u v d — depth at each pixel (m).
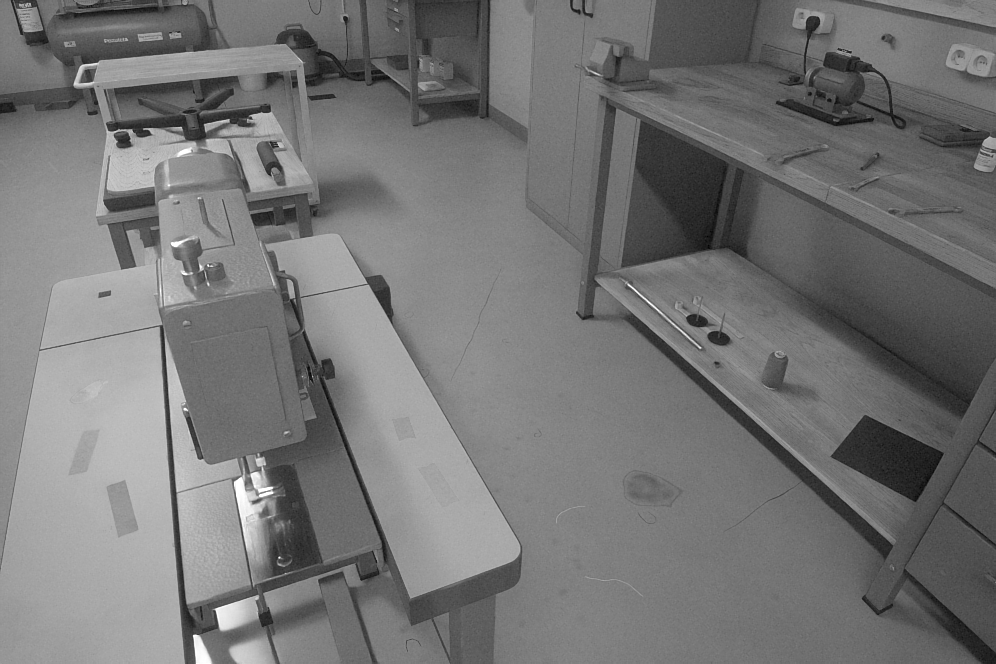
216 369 0.539
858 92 1.758
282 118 4.692
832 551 1.694
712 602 1.569
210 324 0.519
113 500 0.664
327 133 4.420
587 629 1.508
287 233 2.840
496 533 0.644
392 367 0.860
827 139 1.635
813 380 1.986
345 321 0.946
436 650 1.459
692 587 1.604
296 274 1.055
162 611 0.563
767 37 2.377
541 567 1.647
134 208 1.886
